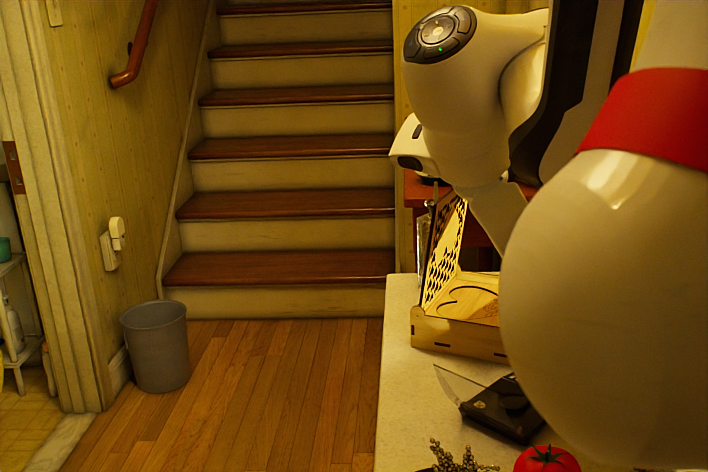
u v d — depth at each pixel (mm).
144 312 2355
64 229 1977
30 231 1984
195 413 2158
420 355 875
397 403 779
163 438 2045
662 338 182
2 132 1889
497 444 704
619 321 187
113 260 2229
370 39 3572
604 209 199
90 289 2088
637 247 188
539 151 568
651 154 202
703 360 182
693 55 210
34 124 1877
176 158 2936
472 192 766
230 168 3060
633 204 195
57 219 1968
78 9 2091
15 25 1790
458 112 634
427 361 861
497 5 2302
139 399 2245
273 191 3077
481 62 608
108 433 2079
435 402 778
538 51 606
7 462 1970
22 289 2428
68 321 2078
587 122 546
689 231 187
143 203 2562
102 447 2017
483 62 610
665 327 182
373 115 3201
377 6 3488
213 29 3478
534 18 622
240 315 2741
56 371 2140
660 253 186
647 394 186
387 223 2846
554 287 203
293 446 1984
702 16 213
